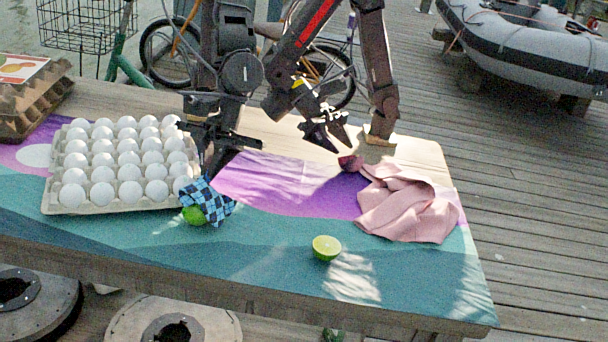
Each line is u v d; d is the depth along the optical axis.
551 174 3.108
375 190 0.942
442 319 0.718
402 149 1.166
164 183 0.806
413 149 1.176
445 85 4.259
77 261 0.722
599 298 2.116
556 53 3.076
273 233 0.818
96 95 1.147
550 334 1.871
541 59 3.134
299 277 0.739
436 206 0.918
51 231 0.730
